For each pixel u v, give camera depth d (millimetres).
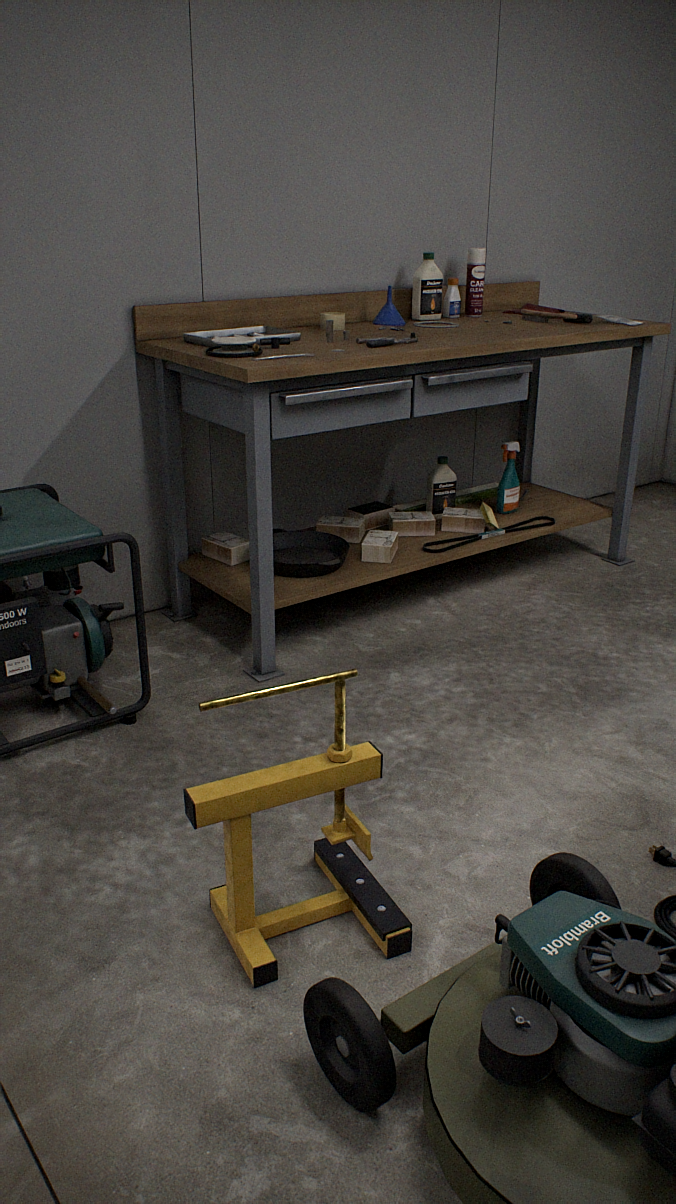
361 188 3189
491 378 2980
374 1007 1661
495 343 2879
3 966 1743
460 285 3560
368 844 1771
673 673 2841
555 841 2095
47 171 2581
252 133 2897
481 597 3374
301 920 1833
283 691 1633
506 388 3034
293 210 3064
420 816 2178
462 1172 1256
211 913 1878
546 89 3524
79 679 2601
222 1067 1544
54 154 2578
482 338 2951
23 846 2068
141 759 2392
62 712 2607
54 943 1799
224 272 2991
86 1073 1530
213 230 2923
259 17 2792
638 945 1309
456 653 2959
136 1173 1372
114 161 2679
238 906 1743
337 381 2637
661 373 4487
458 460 3870
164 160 2763
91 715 2499
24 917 1863
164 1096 1492
